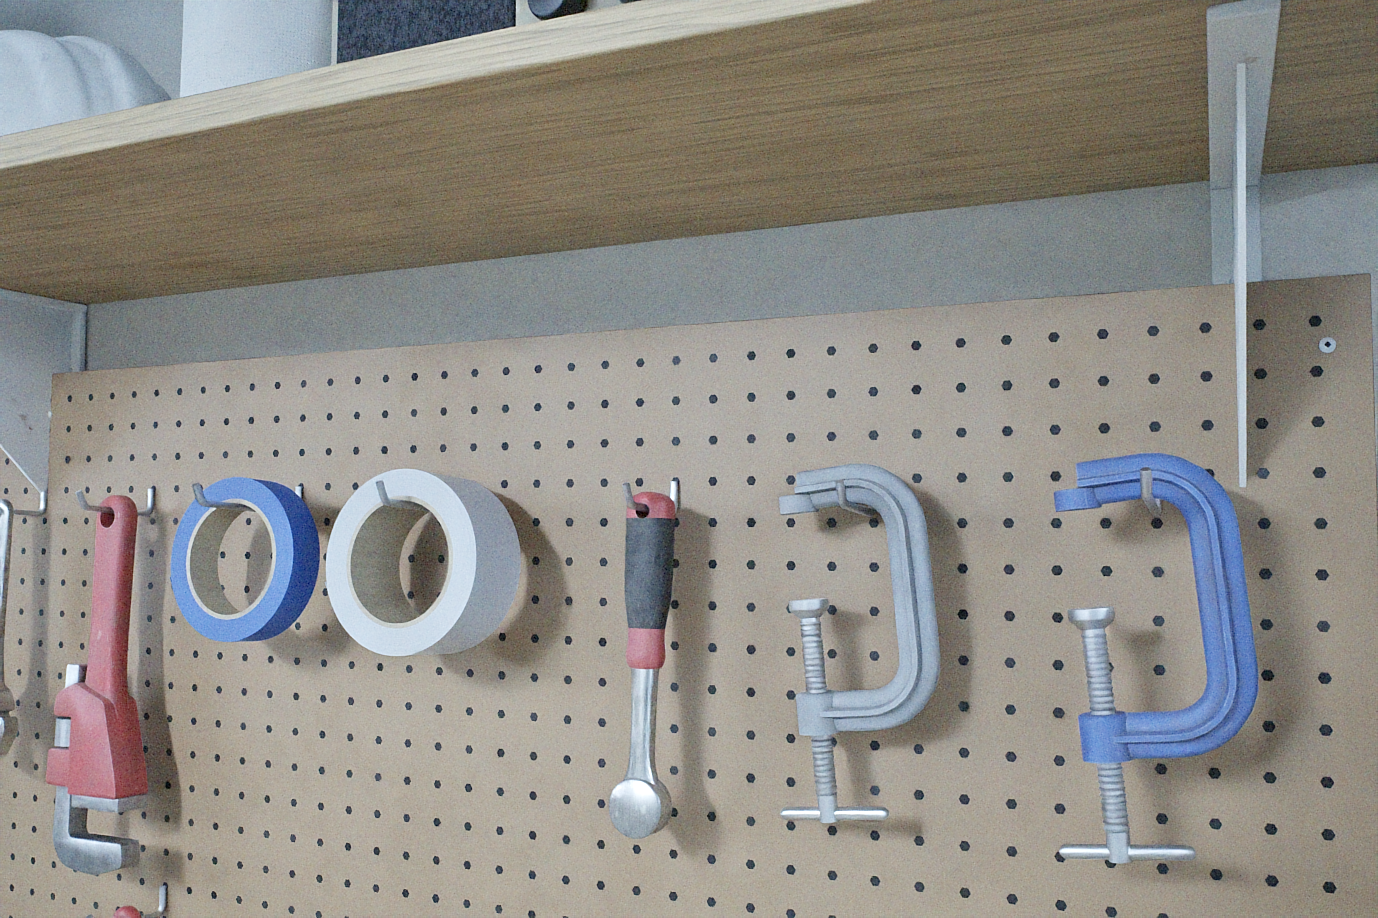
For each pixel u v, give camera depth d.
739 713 0.689
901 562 0.614
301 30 0.672
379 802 0.795
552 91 0.496
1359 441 0.562
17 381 0.932
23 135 0.598
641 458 0.726
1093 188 0.633
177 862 0.870
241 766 0.849
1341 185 0.594
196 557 0.799
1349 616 0.560
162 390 0.905
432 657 0.783
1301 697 0.567
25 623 0.956
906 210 0.679
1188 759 0.586
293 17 0.670
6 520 0.911
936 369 0.651
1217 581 0.529
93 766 0.832
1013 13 0.418
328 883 0.810
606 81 0.484
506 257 0.801
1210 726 0.527
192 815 0.867
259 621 0.760
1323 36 0.435
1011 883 0.619
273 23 0.665
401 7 0.632
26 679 0.952
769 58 0.460
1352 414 0.564
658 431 0.722
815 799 0.666
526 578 0.756
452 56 0.485
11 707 0.898
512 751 0.753
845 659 0.664
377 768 0.797
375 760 0.799
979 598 0.634
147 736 0.891
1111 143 0.559
